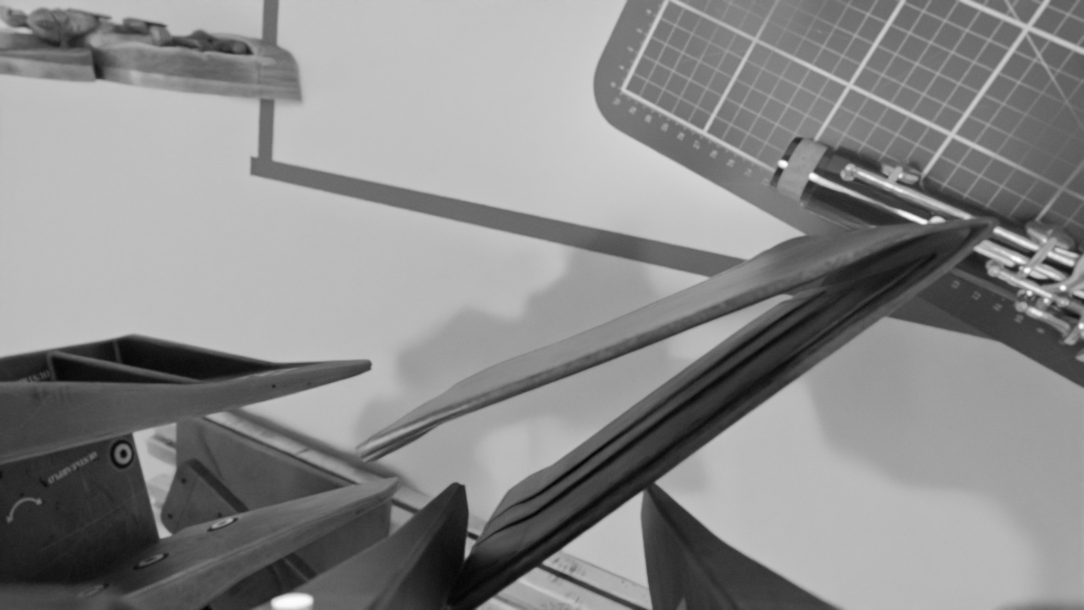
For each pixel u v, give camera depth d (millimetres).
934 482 353
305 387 169
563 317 422
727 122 355
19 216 634
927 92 316
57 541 174
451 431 476
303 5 454
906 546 365
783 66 339
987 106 308
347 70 451
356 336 494
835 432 368
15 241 644
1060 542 334
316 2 450
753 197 358
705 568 95
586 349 125
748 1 340
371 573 92
